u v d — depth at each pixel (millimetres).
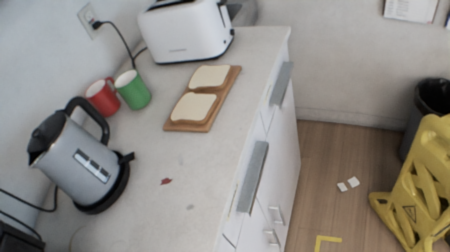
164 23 588
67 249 548
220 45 696
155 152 623
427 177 974
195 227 556
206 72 678
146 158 618
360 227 1518
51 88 522
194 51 687
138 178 600
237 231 701
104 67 696
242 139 623
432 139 871
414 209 1160
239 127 635
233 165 600
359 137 1710
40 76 468
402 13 964
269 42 750
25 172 515
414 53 1172
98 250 545
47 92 513
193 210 568
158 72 731
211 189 583
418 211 1140
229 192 579
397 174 1620
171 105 674
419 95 1201
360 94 1499
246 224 765
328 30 1133
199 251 539
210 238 547
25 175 517
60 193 601
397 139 1704
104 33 634
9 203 479
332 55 1272
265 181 890
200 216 563
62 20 451
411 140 1425
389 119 1645
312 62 1330
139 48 796
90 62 630
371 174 1622
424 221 1139
